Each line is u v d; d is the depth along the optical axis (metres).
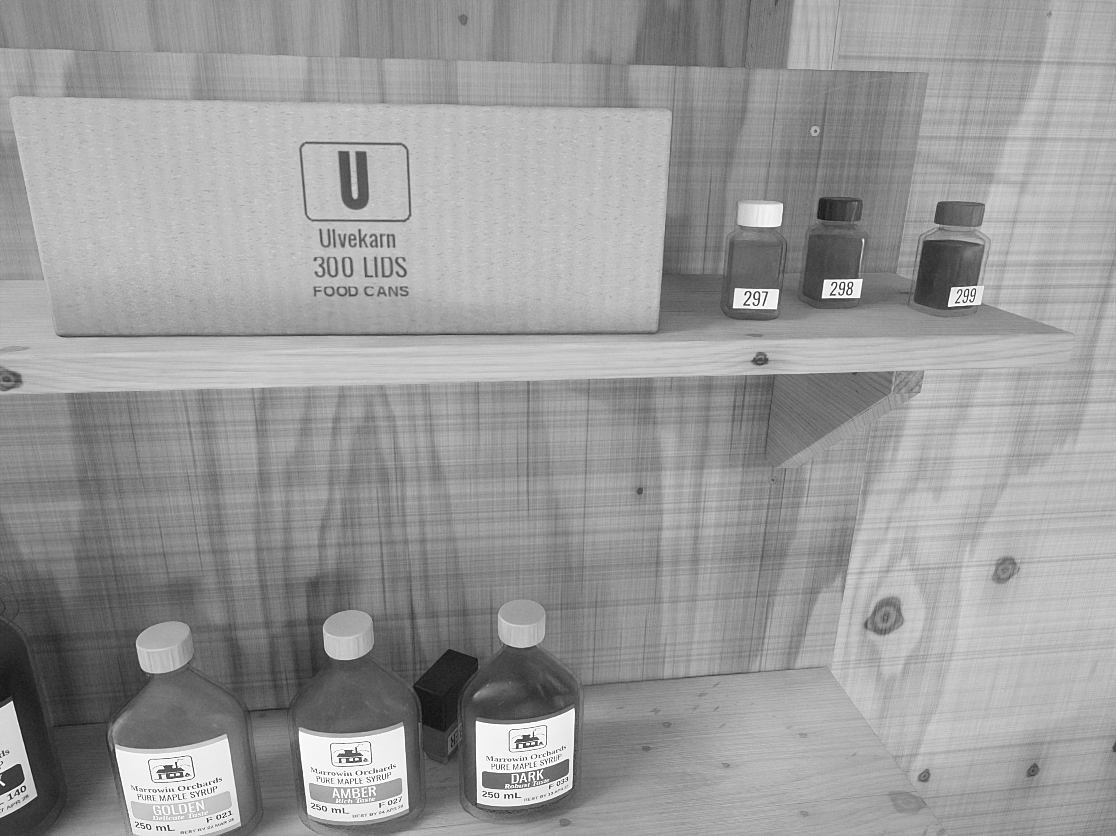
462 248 0.391
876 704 0.890
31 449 0.567
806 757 0.624
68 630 0.618
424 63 0.516
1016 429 0.792
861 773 0.610
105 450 0.574
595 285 0.403
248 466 0.593
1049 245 0.729
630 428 0.624
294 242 0.384
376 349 0.383
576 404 0.611
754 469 0.651
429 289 0.397
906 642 0.866
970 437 0.788
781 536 0.677
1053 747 0.951
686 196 0.568
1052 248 0.730
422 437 0.603
